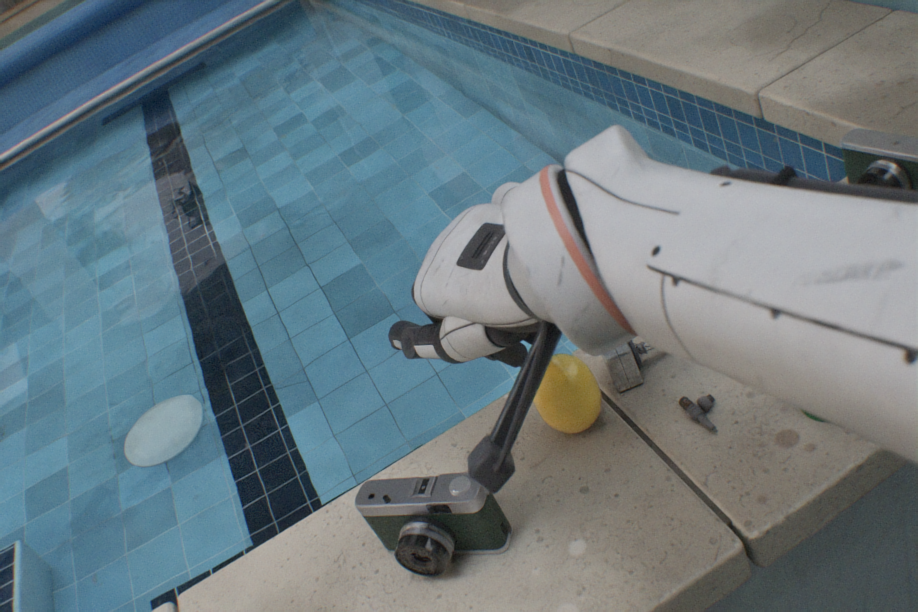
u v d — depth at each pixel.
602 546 0.640
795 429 0.652
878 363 0.193
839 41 1.134
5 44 5.537
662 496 0.655
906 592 0.772
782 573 0.672
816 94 1.039
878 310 0.196
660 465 0.680
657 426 0.715
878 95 0.980
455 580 0.671
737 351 0.251
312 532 0.782
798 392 0.233
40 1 5.513
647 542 0.626
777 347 0.229
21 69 4.222
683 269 0.271
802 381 0.225
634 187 0.331
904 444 0.197
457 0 2.088
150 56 4.079
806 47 1.150
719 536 0.605
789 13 1.261
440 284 0.542
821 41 1.147
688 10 1.430
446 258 0.552
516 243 0.355
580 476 0.706
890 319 0.191
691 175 0.318
